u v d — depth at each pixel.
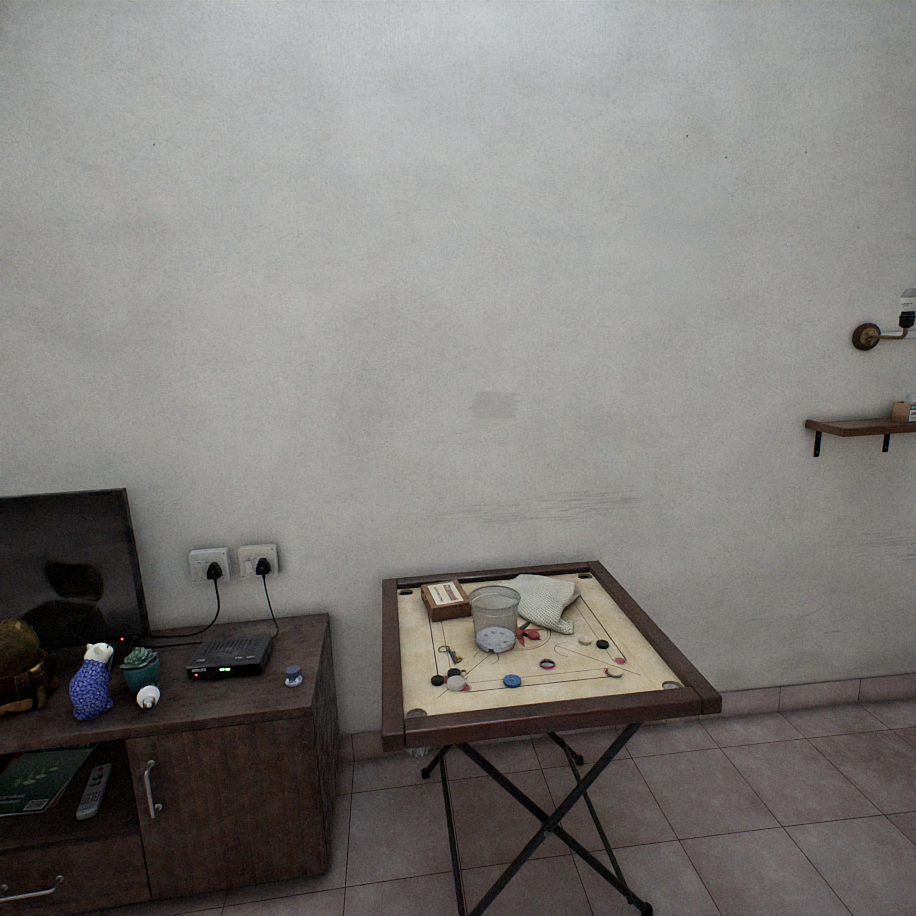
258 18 1.472
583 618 1.559
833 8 1.627
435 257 1.645
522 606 1.577
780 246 1.756
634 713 1.184
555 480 1.837
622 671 1.325
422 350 1.698
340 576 1.824
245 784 1.418
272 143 1.535
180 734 1.368
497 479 1.814
